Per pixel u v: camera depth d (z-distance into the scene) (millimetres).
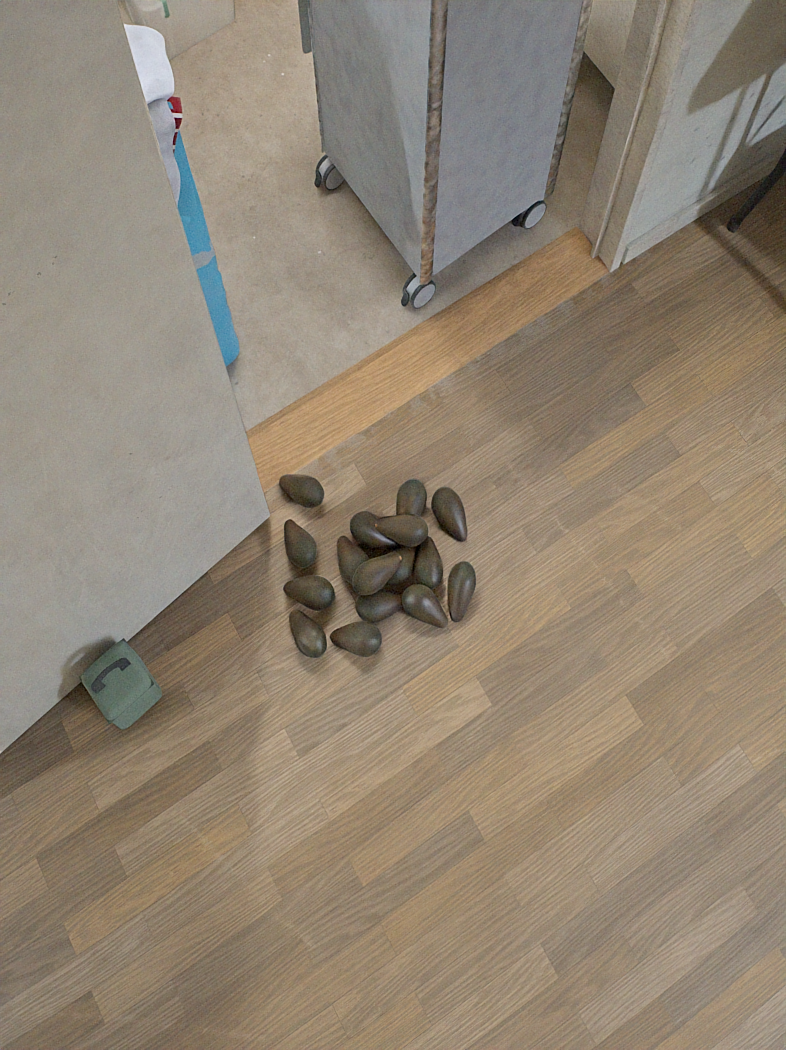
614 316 2200
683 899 1791
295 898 1805
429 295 2192
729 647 1945
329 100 2062
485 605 1983
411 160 1854
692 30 1622
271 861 1827
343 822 1848
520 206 2164
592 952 1764
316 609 1952
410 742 1895
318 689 1932
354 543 2033
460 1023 1730
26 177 970
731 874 1803
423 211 1916
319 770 1880
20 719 1851
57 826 1855
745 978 1741
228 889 1812
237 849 1836
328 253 2270
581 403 2130
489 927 1782
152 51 1532
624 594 1985
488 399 2138
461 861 1821
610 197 2056
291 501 2067
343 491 2072
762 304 2204
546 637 1959
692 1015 1723
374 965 1765
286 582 2007
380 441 2109
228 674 1946
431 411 2131
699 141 2002
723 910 1782
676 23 1626
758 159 2253
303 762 1886
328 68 1977
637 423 2111
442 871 1816
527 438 2105
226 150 2374
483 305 2211
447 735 1898
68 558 1562
